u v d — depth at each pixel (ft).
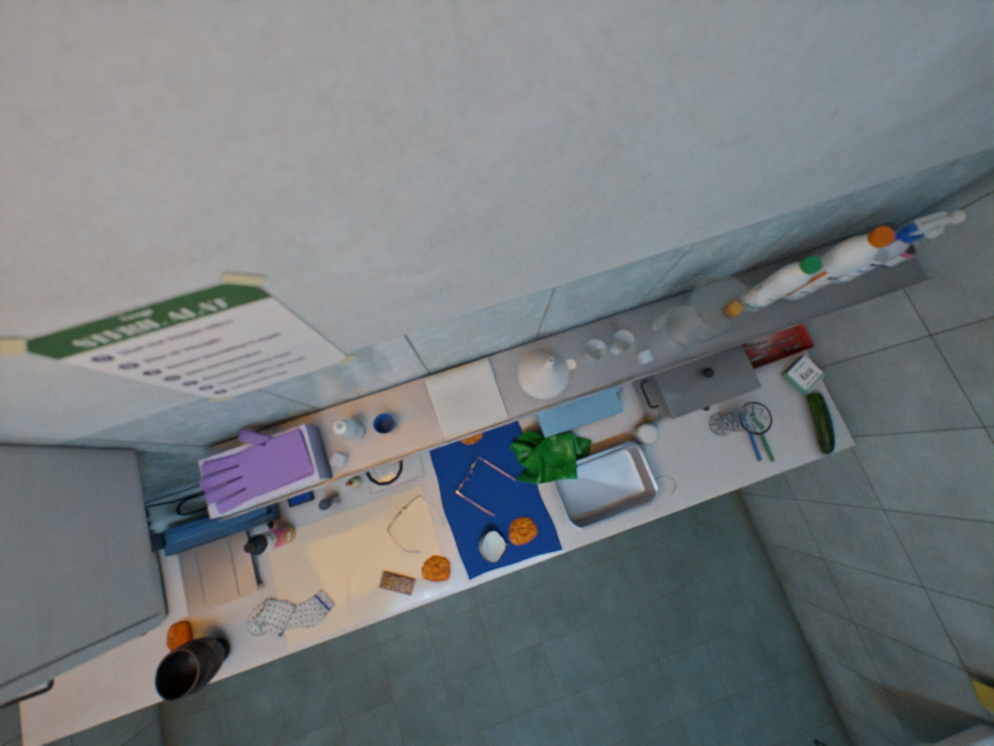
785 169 1.738
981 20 1.221
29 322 1.108
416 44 0.749
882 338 3.893
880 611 4.937
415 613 6.599
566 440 4.100
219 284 1.214
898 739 5.312
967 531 3.711
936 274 3.320
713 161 1.483
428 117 0.906
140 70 0.648
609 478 4.243
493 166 1.126
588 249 1.851
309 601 3.966
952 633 4.154
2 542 1.644
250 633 3.929
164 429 2.267
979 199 2.931
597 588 6.694
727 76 1.093
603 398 4.138
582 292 2.396
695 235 2.123
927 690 4.653
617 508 4.113
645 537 6.864
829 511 5.210
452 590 4.020
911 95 1.500
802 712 6.343
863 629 5.291
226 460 2.640
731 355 3.849
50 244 0.897
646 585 6.708
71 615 1.802
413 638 6.523
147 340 1.370
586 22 0.817
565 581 6.713
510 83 0.893
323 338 1.812
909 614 4.565
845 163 1.883
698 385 3.787
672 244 2.137
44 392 1.477
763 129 1.392
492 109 0.943
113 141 0.736
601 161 1.264
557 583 6.706
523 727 6.277
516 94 0.925
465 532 4.122
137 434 2.202
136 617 2.090
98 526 2.050
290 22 0.653
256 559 4.067
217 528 3.749
